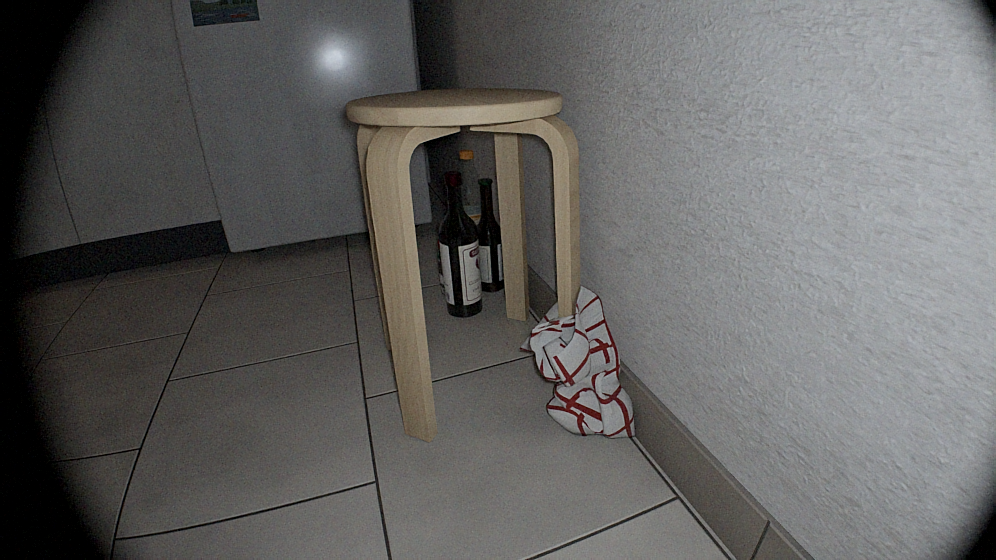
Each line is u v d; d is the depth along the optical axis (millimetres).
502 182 784
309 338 867
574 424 618
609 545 488
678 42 428
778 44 328
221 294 1031
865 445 316
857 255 303
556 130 536
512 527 512
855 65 276
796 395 374
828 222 320
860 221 297
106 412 657
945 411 257
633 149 532
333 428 653
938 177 243
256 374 764
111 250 1118
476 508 535
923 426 272
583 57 596
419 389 591
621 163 561
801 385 367
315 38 1030
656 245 525
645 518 518
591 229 665
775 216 365
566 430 649
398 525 512
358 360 805
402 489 559
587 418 617
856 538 329
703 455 495
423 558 475
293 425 657
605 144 587
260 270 1149
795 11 307
